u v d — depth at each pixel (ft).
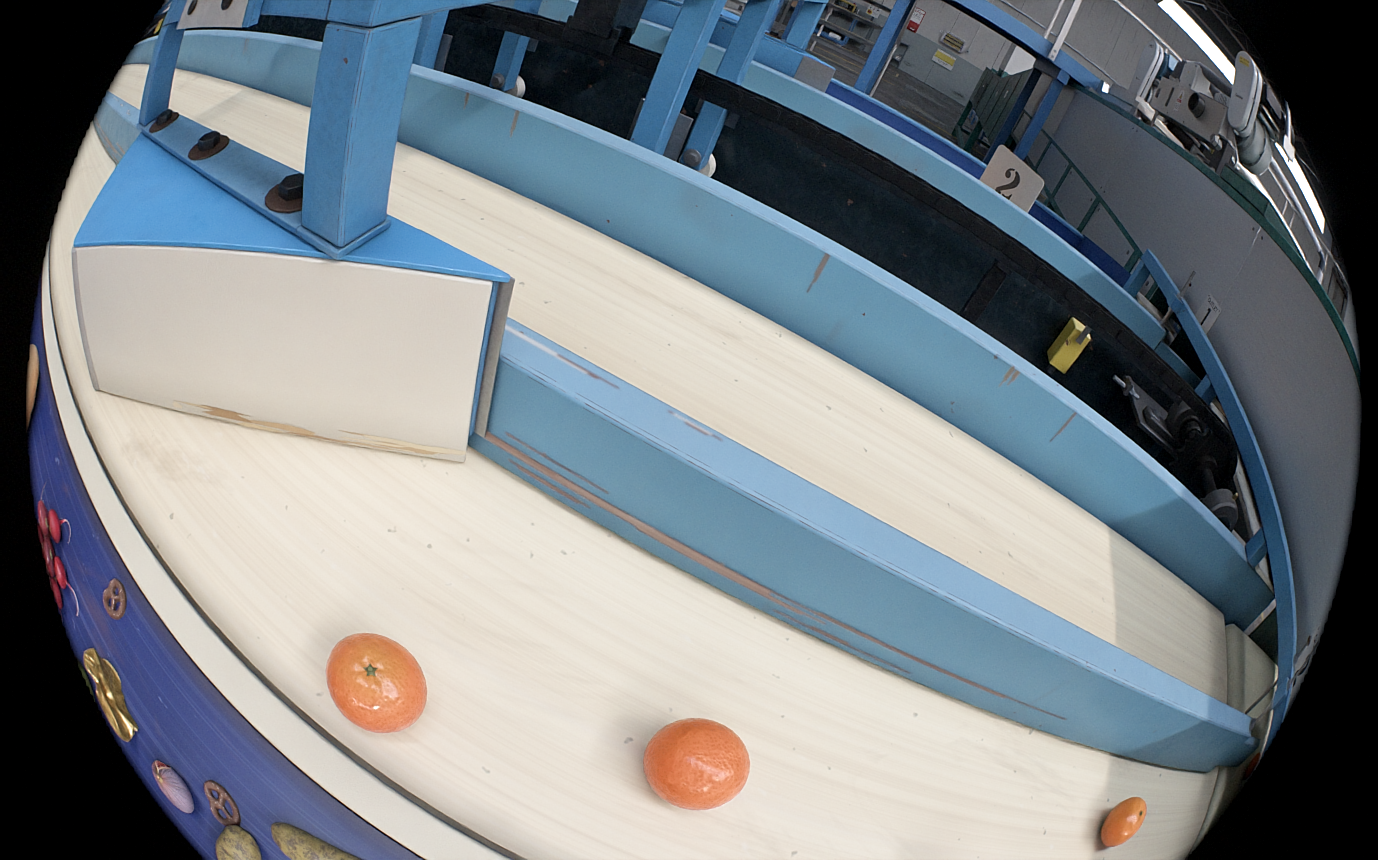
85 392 0.960
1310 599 1.261
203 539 0.983
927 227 3.188
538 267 1.998
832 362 2.186
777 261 2.109
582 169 2.149
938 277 3.325
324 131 0.800
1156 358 2.227
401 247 1.027
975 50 35.765
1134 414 2.858
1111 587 1.900
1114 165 6.297
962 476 2.012
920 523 1.786
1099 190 6.636
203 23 0.677
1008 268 2.356
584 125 2.117
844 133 3.907
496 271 1.066
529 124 2.104
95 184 1.412
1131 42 28.811
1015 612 1.200
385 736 0.917
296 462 1.222
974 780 1.216
